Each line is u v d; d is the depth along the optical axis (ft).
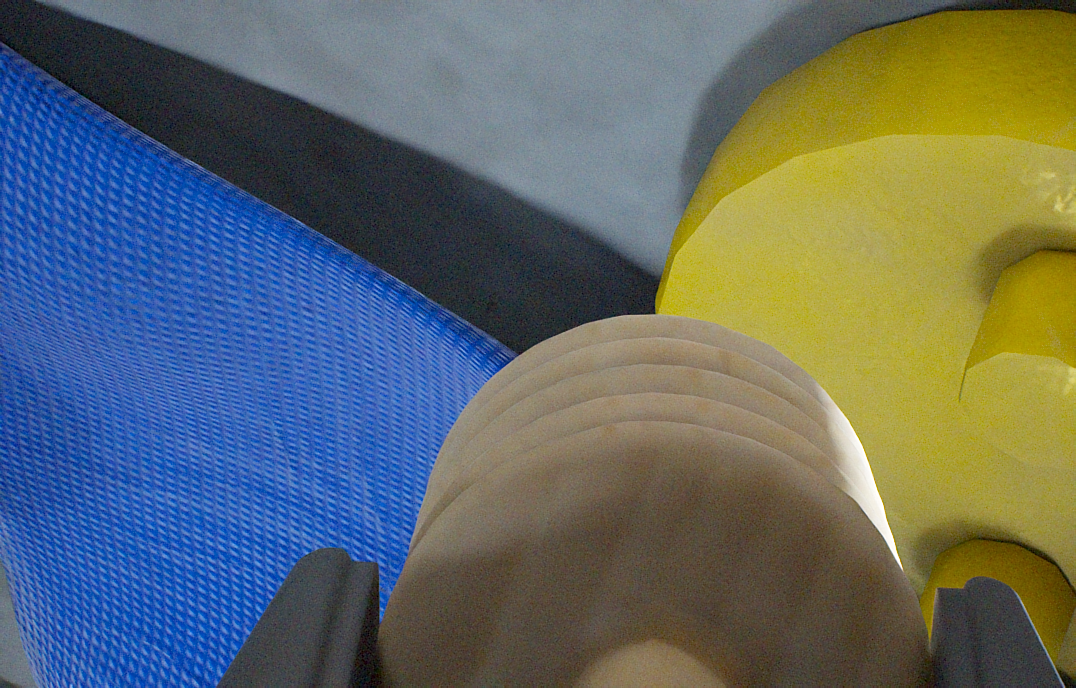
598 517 0.324
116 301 0.865
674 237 0.735
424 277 0.862
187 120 0.851
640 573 0.326
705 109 0.761
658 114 0.770
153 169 0.810
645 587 0.326
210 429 0.948
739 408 0.349
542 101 0.784
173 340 0.880
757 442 0.330
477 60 0.782
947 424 0.734
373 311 0.813
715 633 0.326
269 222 0.801
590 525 0.325
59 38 0.846
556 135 0.792
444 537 0.329
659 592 0.326
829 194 0.688
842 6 0.714
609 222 0.810
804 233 0.702
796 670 0.327
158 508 1.005
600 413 0.345
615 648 0.323
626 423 0.329
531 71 0.777
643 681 0.305
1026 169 0.656
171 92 0.844
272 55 0.814
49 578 1.065
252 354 0.879
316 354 0.867
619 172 0.793
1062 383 0.650
